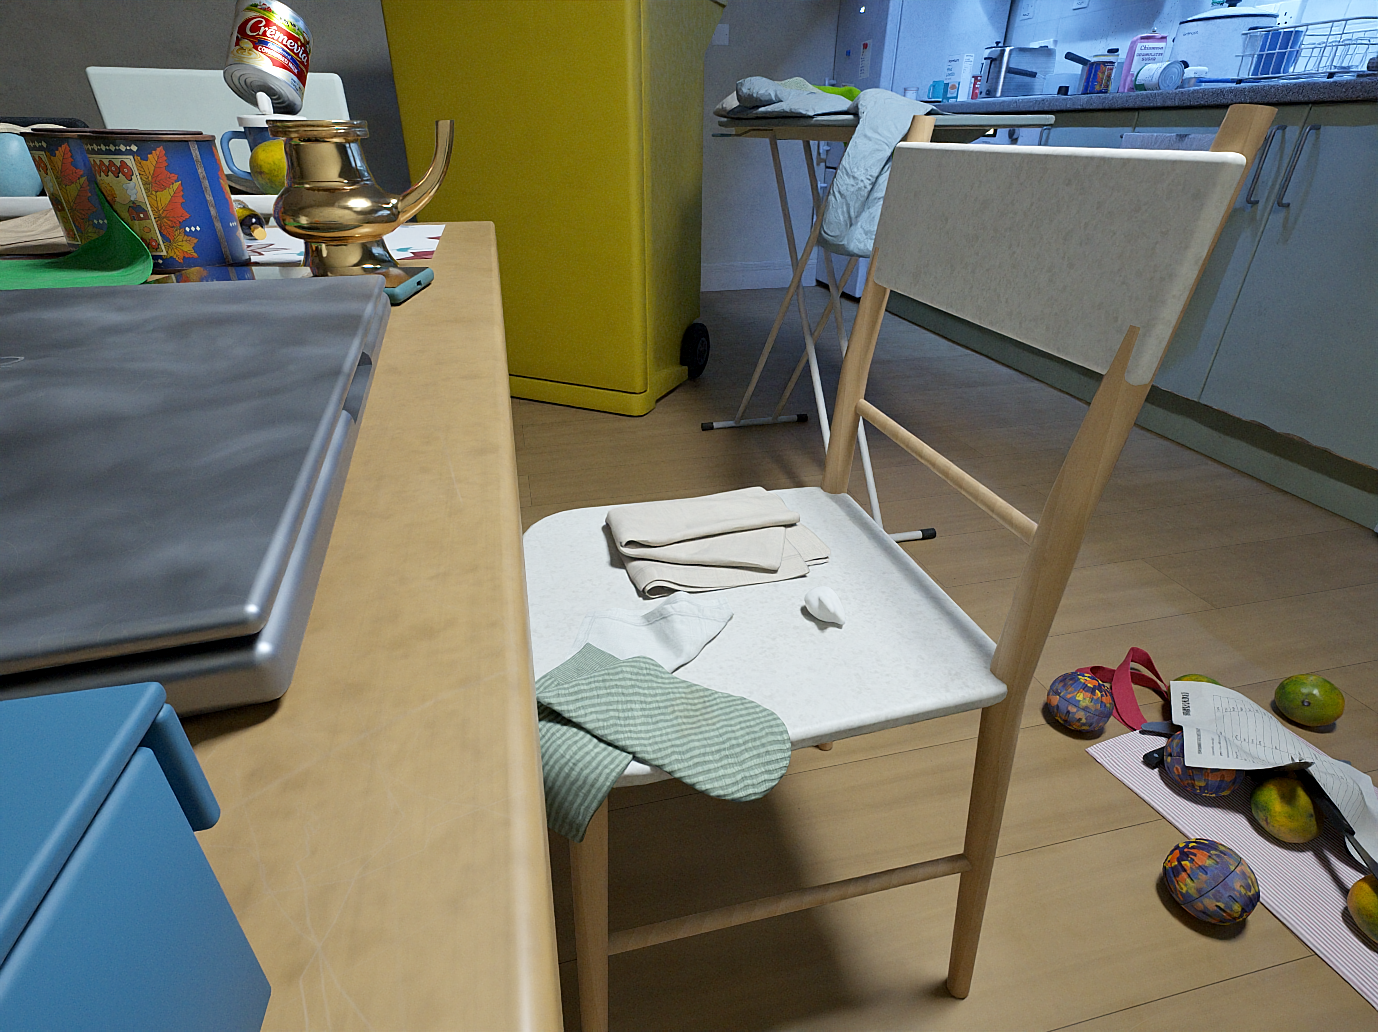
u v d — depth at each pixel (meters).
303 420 0.194
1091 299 0.471
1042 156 0.512
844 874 0.907
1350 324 1.620
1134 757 1.064
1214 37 2.132
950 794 1.016
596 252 2.115
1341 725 1.137
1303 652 1.293
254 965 0.084
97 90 1.043
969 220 0.589
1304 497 1.816
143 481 0.160
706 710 0.524
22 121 2.841
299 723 0.128
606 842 0.543
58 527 0.142
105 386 0.218
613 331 2.207
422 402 0.276
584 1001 0.618
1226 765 0.939
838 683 0.557
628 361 2.231
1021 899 0.879
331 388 0.217
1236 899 0.809
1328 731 1.126
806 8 3.579
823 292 4.079
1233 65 2.143
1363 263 1.584
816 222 1.496
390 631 0.151
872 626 0.621
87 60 3.048
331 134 0.464
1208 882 0.820
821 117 1.208
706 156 3.789
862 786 1.027
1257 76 1.854
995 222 0.559
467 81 2.048
